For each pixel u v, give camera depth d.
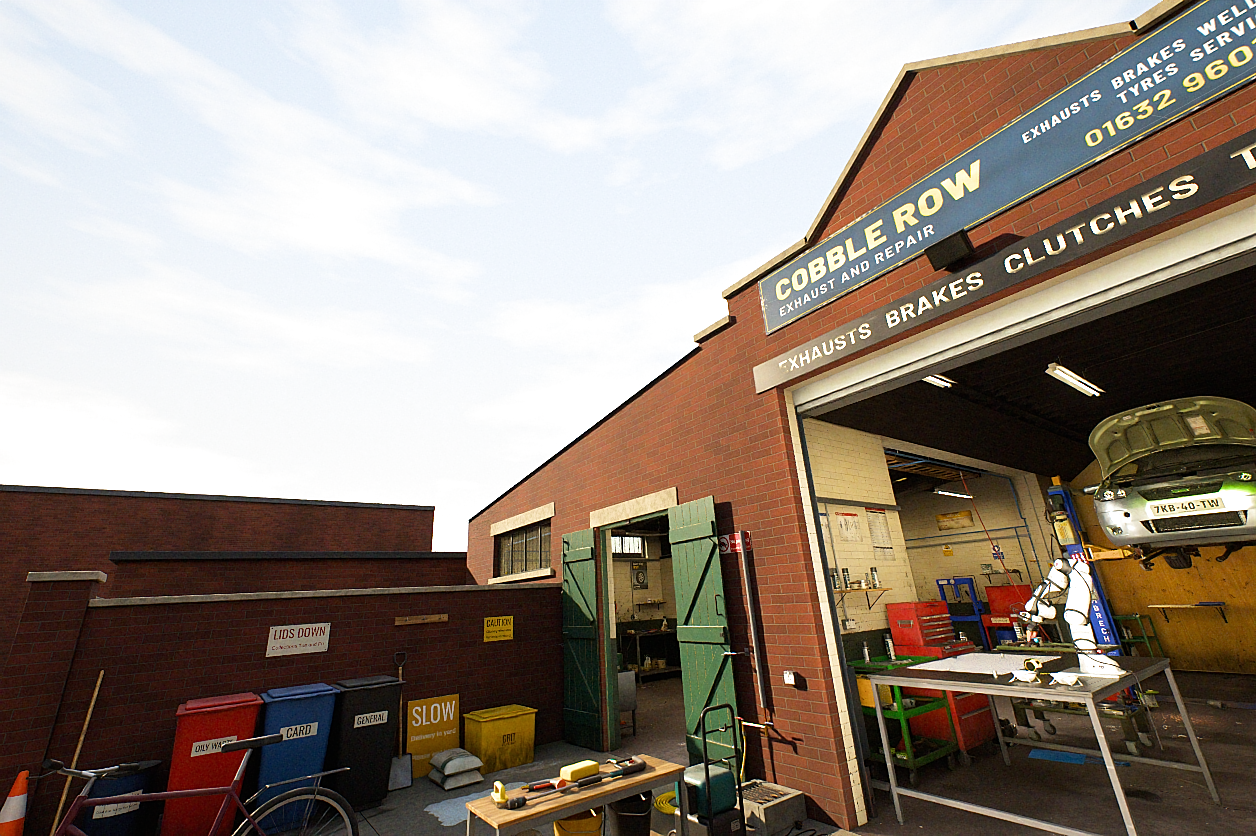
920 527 12.521
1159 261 2.914
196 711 4.020
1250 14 2.629
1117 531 6.143
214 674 4.739
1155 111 2.846
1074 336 5.573
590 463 6.854
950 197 3.627
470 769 4.958
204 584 8.019
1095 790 4.070
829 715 3.783
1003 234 3.342
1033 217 3.225
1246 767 4.441
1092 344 5.757
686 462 5.377
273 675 4.971
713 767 3.352
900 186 3.947
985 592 11.293
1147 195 2.815
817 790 3.777
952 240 3.441
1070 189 3.099
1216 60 2.695
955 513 11.966
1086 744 5.186
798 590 4.126
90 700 4.280
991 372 6.487
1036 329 3.363
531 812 2.466
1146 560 6.189
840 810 3.629
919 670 3.998
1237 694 7.043
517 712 5.597
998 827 3.525
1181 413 6.127
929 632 5.183
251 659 4.913
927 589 12.205
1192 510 5.559
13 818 3.743
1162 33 2.877
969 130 3.609
